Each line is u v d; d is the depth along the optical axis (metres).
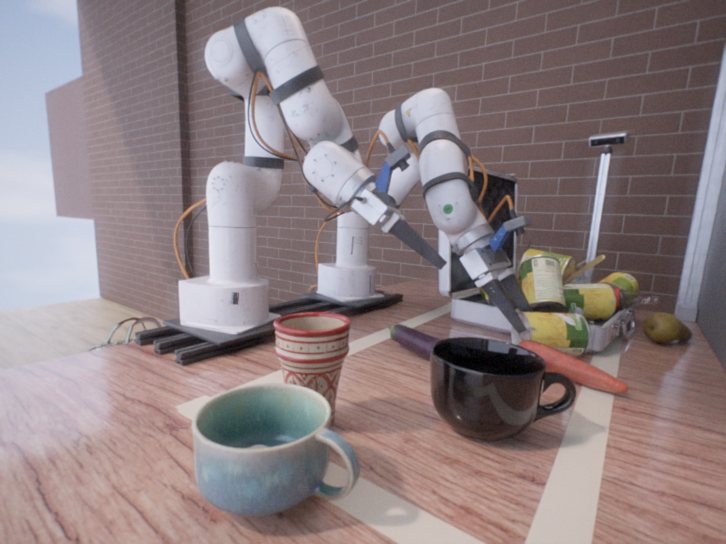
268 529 0.273
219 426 0.324
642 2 1.222
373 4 1.786
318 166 0.585
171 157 2.838
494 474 0.344
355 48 1.872
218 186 0.621
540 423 0.436
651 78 1.230
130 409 0.428
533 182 1.471
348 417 0.431
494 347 0.463
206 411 0.306
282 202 2.298
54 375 0.505
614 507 0.310
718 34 1.129
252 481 0.252
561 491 0.325
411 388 0.513
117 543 0.257
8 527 0.266
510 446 0.389
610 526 0.290
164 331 0.655
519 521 0.291
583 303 0.751
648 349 0.724
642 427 0.437
